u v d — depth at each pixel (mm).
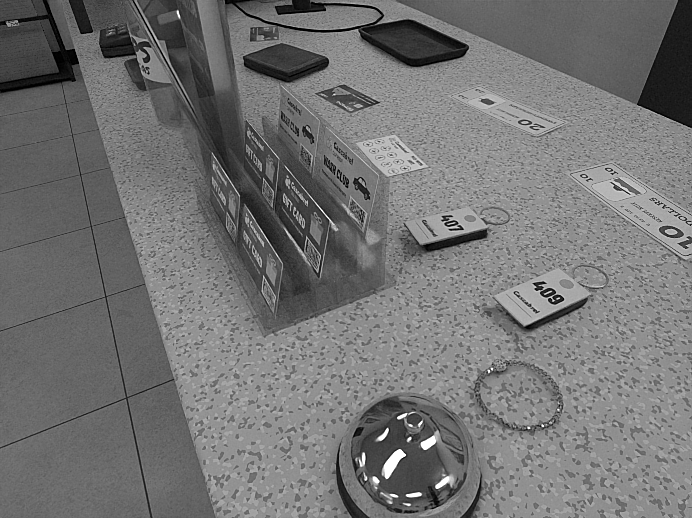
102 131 641
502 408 326
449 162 565
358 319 388
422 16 997
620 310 390
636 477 290
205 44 449
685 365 349
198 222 488
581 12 2120
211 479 295
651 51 1909
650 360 353
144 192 530
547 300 379
